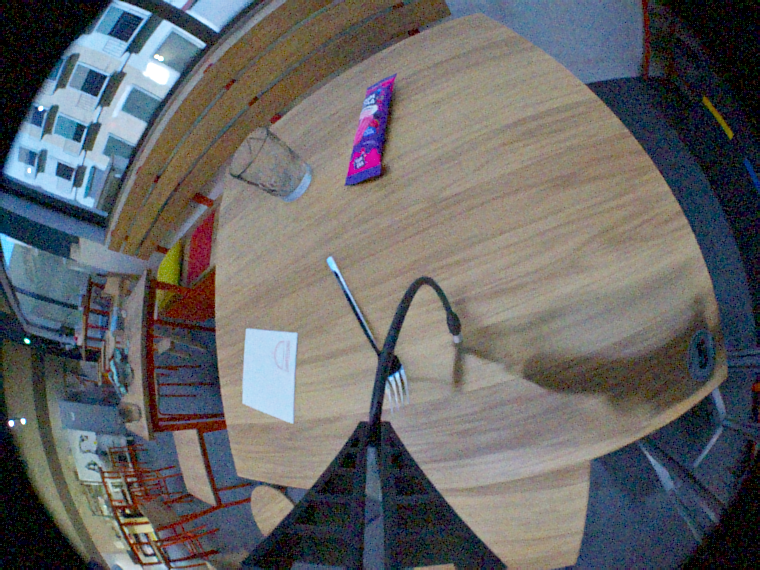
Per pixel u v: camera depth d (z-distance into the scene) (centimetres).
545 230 22.1
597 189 19.9
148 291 82.8
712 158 37.5
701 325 12.7
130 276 131.5
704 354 11.9
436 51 32.8
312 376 31.2
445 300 20.9
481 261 24.5
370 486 10.9
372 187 32.3
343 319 30.5
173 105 64.2
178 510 194.5
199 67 54.7
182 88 58.9
